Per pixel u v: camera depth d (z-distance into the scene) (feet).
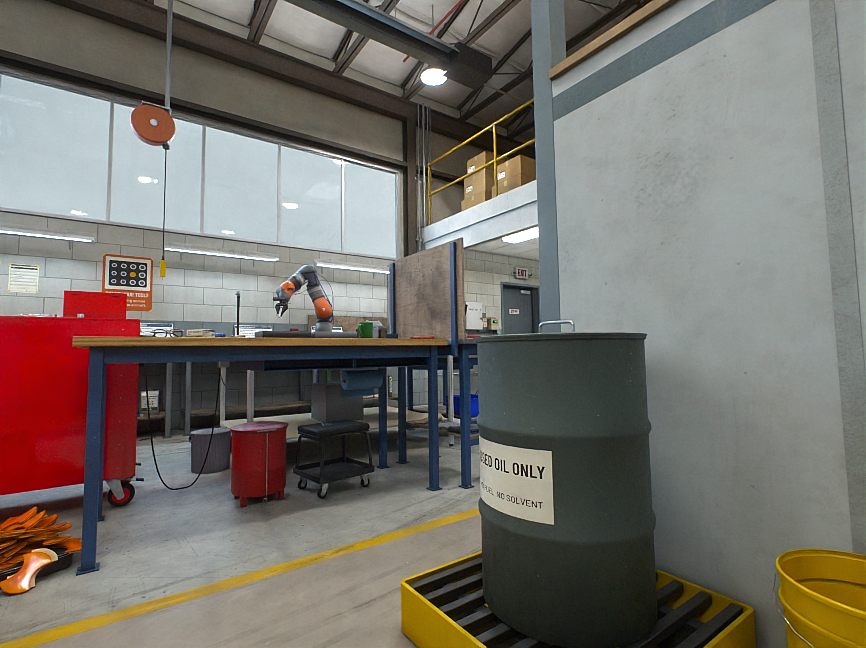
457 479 9.289
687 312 4.322
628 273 4.840
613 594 3.327
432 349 8.776
